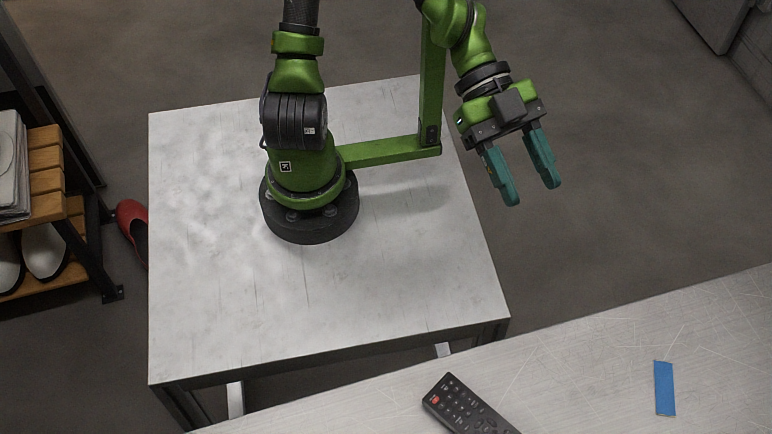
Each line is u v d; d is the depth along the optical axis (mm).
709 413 889
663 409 891
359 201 1215
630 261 2039
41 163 1703
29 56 1762
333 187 1112
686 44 2559
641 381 914
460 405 875
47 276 1814
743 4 2324
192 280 1131
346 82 2472
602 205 2155
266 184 1184
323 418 890
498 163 814
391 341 1074
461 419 864
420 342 1103
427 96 1071
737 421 883
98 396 1826
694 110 2374
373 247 1163
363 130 1312
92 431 1774
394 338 1070
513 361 931
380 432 879
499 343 946
